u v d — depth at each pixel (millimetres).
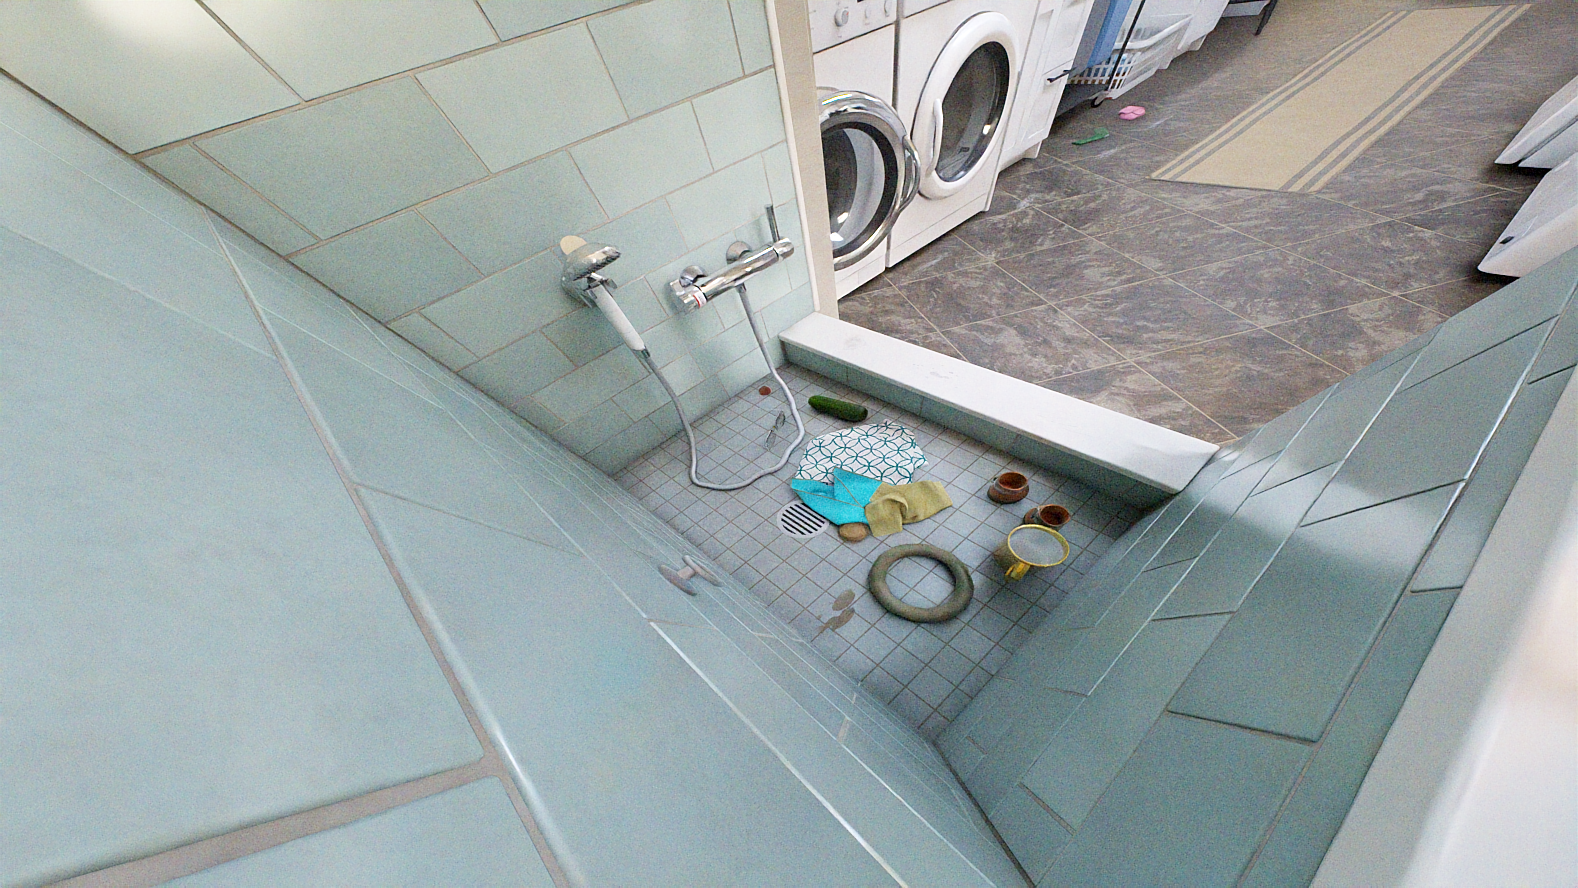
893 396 900
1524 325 280
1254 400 1111
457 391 425
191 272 173
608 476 901
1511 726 118
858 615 672
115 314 102
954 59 1189
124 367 85
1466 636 141
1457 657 138
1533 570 142
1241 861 149
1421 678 142
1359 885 112
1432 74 2021
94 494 56
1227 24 2950
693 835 77
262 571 64
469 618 90
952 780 367
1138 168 1942
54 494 53
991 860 209
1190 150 1957
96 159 242
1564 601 133
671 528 796
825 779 151
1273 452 449
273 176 380
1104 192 1863
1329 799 144
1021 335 1401
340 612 67
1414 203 1483
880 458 828
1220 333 1268
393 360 325
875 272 1699
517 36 417
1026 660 532
